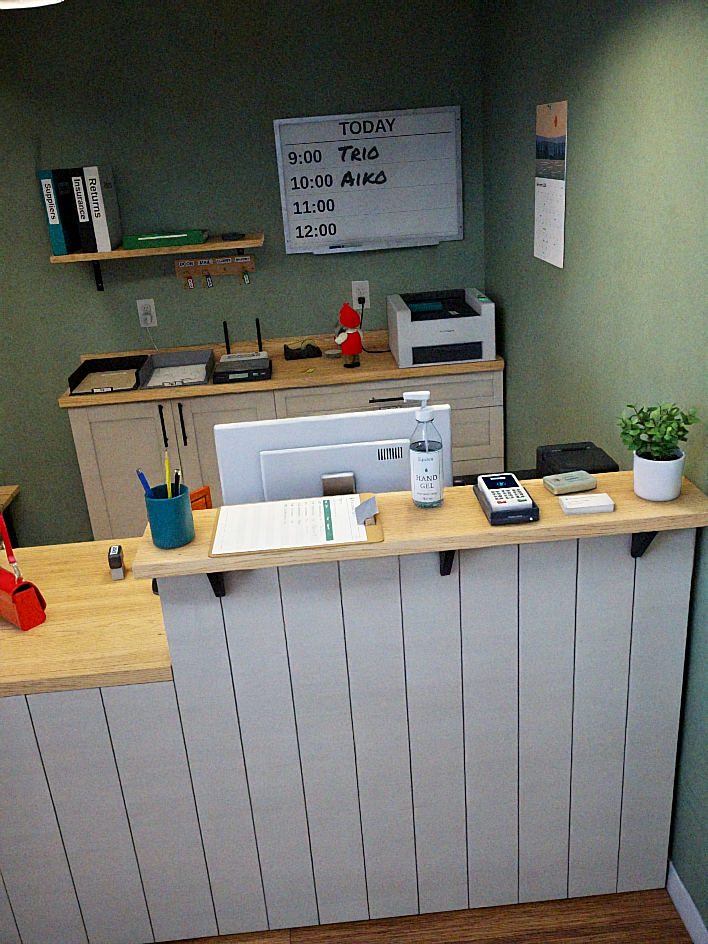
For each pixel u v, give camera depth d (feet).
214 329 11.517
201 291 11.322
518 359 10.013
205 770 5.896
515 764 6.045
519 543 5.025
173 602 5.401
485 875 6.414
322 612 5.495
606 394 7.090
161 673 5.580
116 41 10.186
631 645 5.740
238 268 11.192
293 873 6.289
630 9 5.894
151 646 5.801
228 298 11.378
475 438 10.955
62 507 12.322
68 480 12.177
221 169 10.783
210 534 5.241
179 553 5.022
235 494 5.944
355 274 11.366
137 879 6.217
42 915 6.287
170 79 10.371
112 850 6.104
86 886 6.211
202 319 11.458
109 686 5.603
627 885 6.542
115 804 5.955
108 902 6.280
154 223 10.970
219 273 11.200
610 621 5.656
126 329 11.444
